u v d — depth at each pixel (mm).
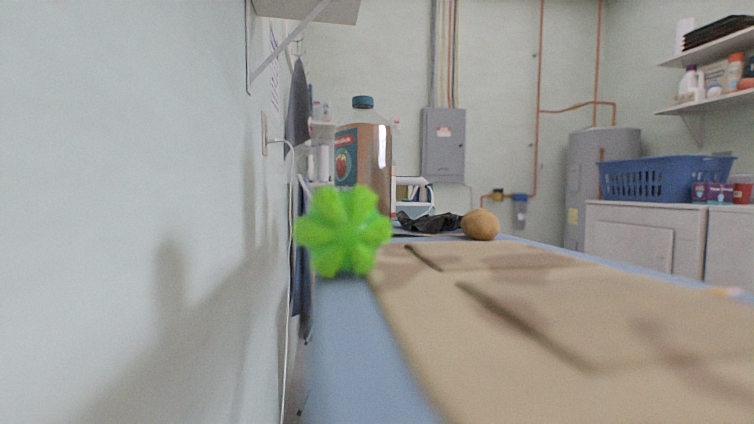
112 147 250
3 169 164
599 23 2850
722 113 2248
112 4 251
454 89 2925
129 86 273
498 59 2980
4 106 165
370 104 655
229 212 569
